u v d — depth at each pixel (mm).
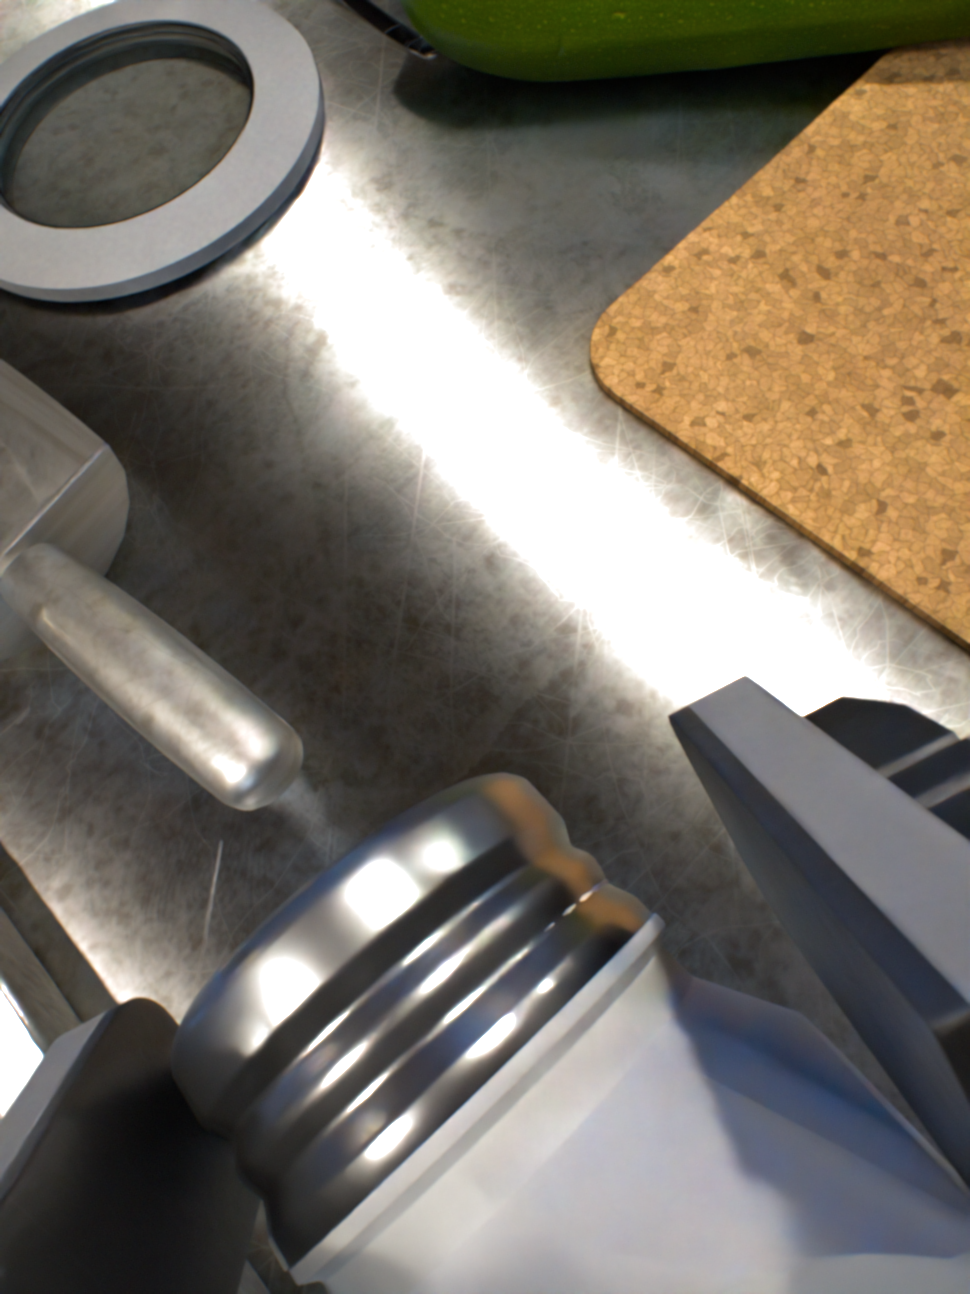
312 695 193
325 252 244
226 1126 56
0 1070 157
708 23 221
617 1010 54
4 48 305
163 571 212
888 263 208
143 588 211
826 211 217
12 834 192
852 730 52
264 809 185
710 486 197
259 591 205
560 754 179
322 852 179
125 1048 62
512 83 258
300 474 216
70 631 173
